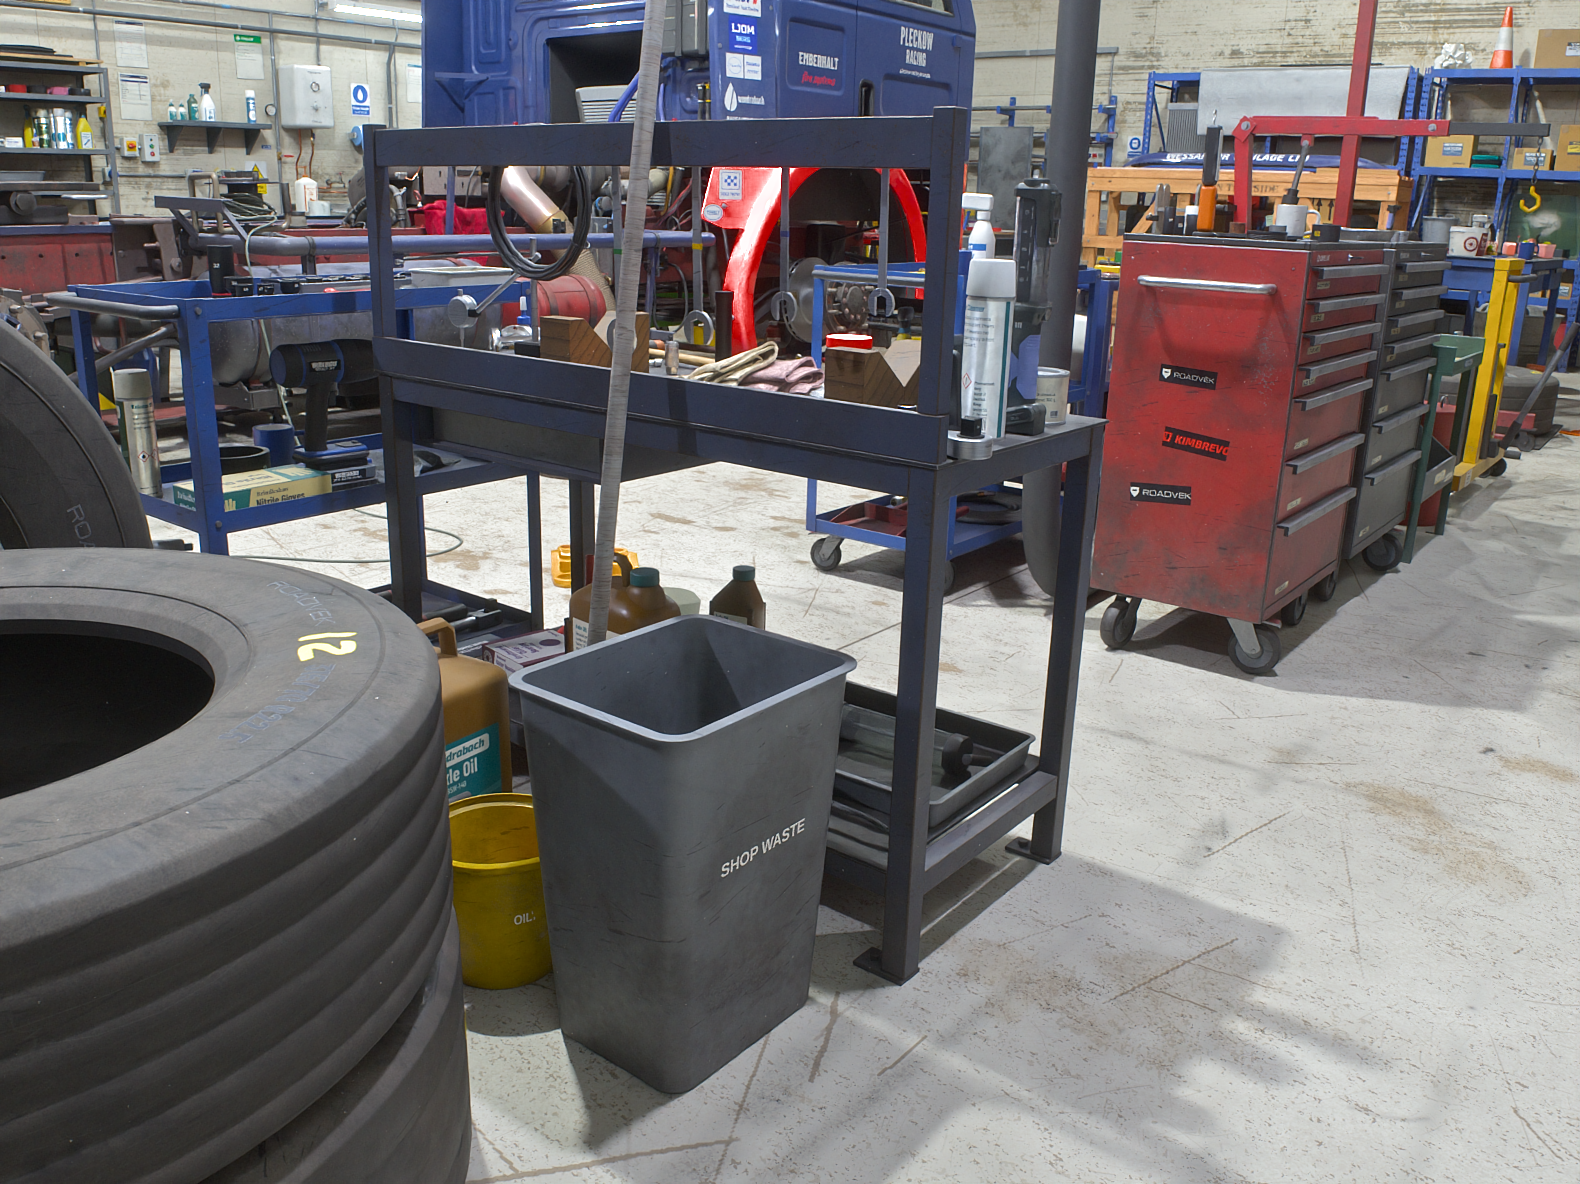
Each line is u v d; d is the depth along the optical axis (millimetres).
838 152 1558
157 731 1662
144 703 1658
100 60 7746
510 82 6739
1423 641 3303
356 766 1039
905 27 6436
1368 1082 1597
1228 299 2788
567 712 1464
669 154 1726
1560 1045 1671
